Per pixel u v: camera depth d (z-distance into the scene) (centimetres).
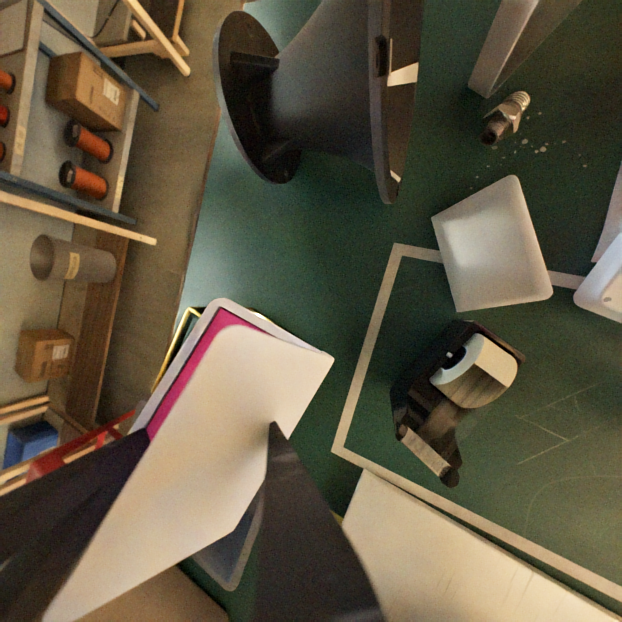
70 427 146.6
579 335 17.5
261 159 19.6
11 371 138.7
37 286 138.8
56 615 5.3
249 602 27.6
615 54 16.8
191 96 128.2
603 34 17.0
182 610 27.3
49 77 114.8
